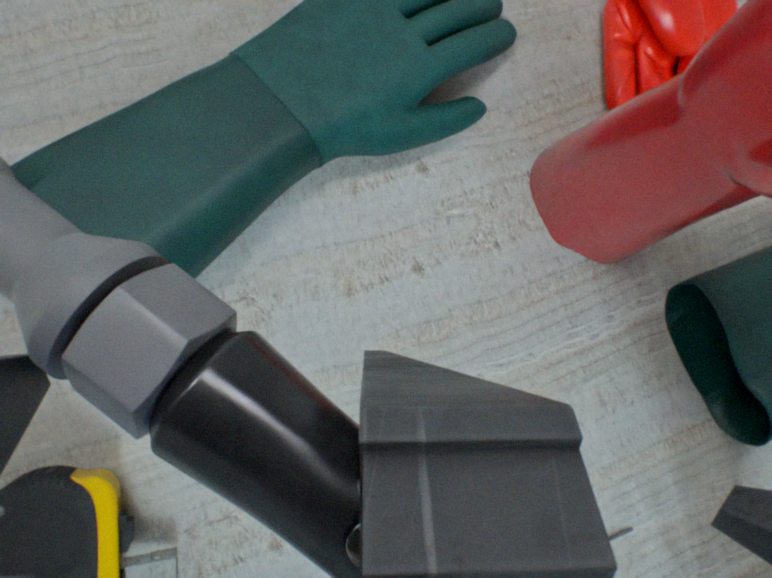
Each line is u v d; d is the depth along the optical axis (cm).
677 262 48.5
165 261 16.6
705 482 47.3
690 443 47.4
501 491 6.7
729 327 41.3
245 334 15.4
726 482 47.6
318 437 14.5
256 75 39.9
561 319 46.8
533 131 47.7
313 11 41.7
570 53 48.7
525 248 46.9
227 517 42.4
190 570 41.8
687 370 47.7
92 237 15.7
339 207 45.2
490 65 47.7
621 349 47.3
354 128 40.4
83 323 14.5
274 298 44.0
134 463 41.8
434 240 45.9
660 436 47.1
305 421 14.6
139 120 38.0
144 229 36.2
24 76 42.9
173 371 14.4
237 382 14.4
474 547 6.2
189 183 37.3
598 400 46.7
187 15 44.8
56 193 36.1
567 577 6.2
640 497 46.5
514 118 47.6
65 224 16.1
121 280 15.2
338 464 14.4
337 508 14.1
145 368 14.3
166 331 14.4
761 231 49.7
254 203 39.0
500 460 7.0
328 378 44.1
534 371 46.2
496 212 46.8
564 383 46.4
